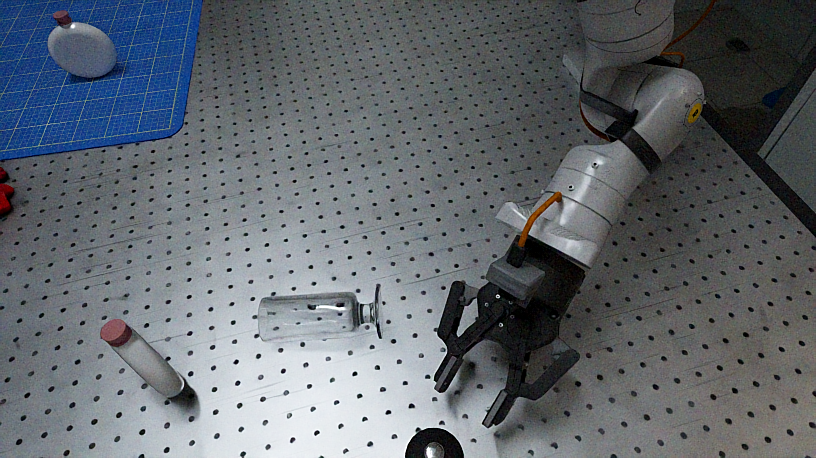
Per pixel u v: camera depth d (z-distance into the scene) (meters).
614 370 0.556
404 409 0.541
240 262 0.663
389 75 0.881
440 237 0.672
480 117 0.808
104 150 0.803
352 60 0.911
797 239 0.646
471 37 0.937
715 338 0.573
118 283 0.651
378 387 0.557
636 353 0.567
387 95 0.850
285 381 0.565
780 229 0.656
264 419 0.541
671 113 0.449
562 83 0.848
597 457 0.505
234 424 0.540
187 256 0.672
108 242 0.691
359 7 1.015
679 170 0.724
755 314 0.588
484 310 0.502
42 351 0.600
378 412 0.541
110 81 0.902
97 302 0.636
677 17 2.368
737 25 2.311
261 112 0.838
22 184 0.764
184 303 0.630
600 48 0.433
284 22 0.994
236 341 0.603
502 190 0.724
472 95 0.840
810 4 2.104
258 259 0.664
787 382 0.541
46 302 0.639
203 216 0.711
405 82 0.868
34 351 0.600
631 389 0.543
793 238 0.647
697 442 0.509
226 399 0.556
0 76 0.925
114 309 0.629
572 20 0.956
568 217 0.465
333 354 0.582
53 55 0.854
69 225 0.712
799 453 0.499
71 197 0.744
